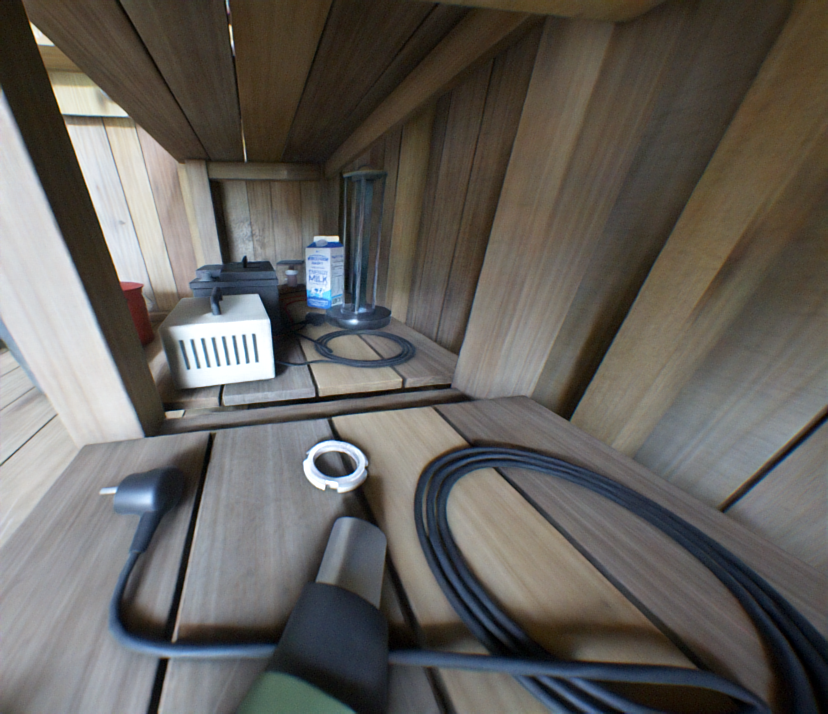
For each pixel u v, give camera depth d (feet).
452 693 0.453
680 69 0.917
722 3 0.826
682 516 0.725
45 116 0.708
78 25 1.214
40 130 0.685
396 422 1.103
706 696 0.446
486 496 0.789
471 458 0.900
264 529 0.711
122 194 3.795
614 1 0.633
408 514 0.742
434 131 2.127
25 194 0.667
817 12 0.613
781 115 0.667
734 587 0.568
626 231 1.094
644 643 0.504
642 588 0.581
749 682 0.459
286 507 0.767
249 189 4.009
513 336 1.112
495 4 0.635
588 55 0.758
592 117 0.790
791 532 0.806
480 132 1.716
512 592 0.578
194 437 1.040
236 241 4.301
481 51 1.135
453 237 2.045
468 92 1.769
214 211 3.692
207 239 3.767
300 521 0.729
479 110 1.702
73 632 0.531
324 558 0.565
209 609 0.560
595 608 0.552
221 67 1.535
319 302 2.793
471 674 0.472
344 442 0.959
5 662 0.495
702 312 0.825
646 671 0.450
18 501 1.446
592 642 0.506
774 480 0.824
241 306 1.495
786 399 0.788
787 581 0.589
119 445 1.006
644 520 0.716
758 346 0.823
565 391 1.388
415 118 2.090
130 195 3.821
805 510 0.780
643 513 0.718
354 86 1.758
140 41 1.326
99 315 0.846
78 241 0.785
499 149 1.600
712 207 0.781
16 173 0.648
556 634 0.517
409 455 0.938
